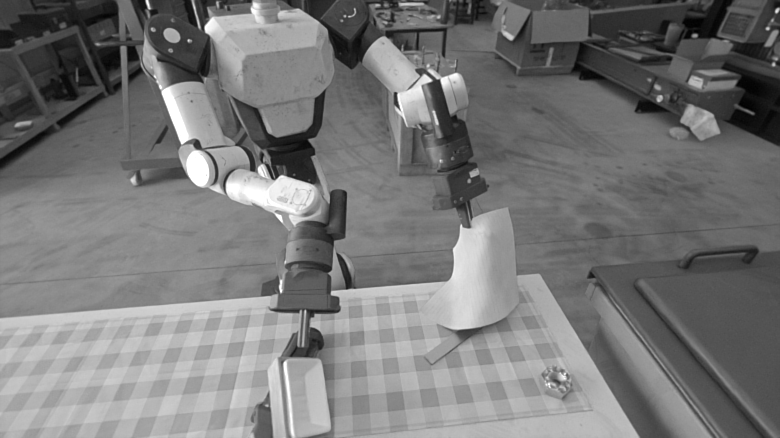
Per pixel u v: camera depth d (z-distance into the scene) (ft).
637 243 7.244
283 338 2.548
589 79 15.332
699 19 18.431
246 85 2.780
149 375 2.348
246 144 11.048
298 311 2.220
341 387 2.263
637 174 9.301
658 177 9.170
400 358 2.412
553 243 7.287
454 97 2.201
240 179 2.595
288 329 2.606
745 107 11.392
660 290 2.320
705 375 1.956
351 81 15.710
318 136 11.407
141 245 7.452
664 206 8.201
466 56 18.623
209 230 7.800
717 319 2.140
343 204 2.394
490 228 2.457
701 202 8.298
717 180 9.014
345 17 3.057
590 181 9.077
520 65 15.655
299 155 3.488
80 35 13.660
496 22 16.784
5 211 8.485
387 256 7.072
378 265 6.883
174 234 7.714
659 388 2.099
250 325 2.639
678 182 8.973
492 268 2.422
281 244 7.403
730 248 2.514
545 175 9.338
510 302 2.543
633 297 2.381
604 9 17.304
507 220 2.573
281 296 2.133
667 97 11.125
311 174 3.699
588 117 12.219
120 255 7.225
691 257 2.514
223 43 2.641
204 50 2.683
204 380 2.315
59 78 14.028
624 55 13.016
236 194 2.610
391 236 7.542
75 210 8.469
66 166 10.149
